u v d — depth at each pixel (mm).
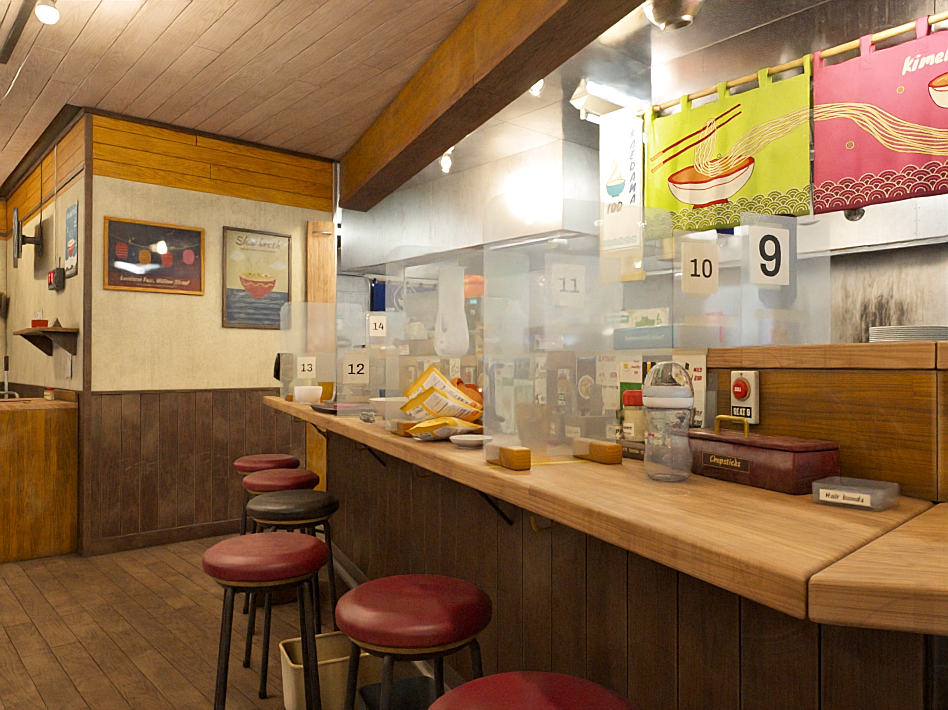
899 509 836
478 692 991
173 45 3188
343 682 2123
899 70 2478
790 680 1012
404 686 1808
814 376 1048
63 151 4412
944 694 825
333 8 2855
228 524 4466
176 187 4275
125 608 3114
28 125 4259
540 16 2307
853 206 2592
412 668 2502
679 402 1011
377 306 8499
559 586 1606
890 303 5697
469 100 2961
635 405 1313
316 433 4847
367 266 6173
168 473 4237
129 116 4088
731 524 756
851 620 564
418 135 3419
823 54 2670
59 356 4470
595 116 3821
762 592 614
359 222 6252
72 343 4094
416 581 1501
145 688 2346
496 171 4906
